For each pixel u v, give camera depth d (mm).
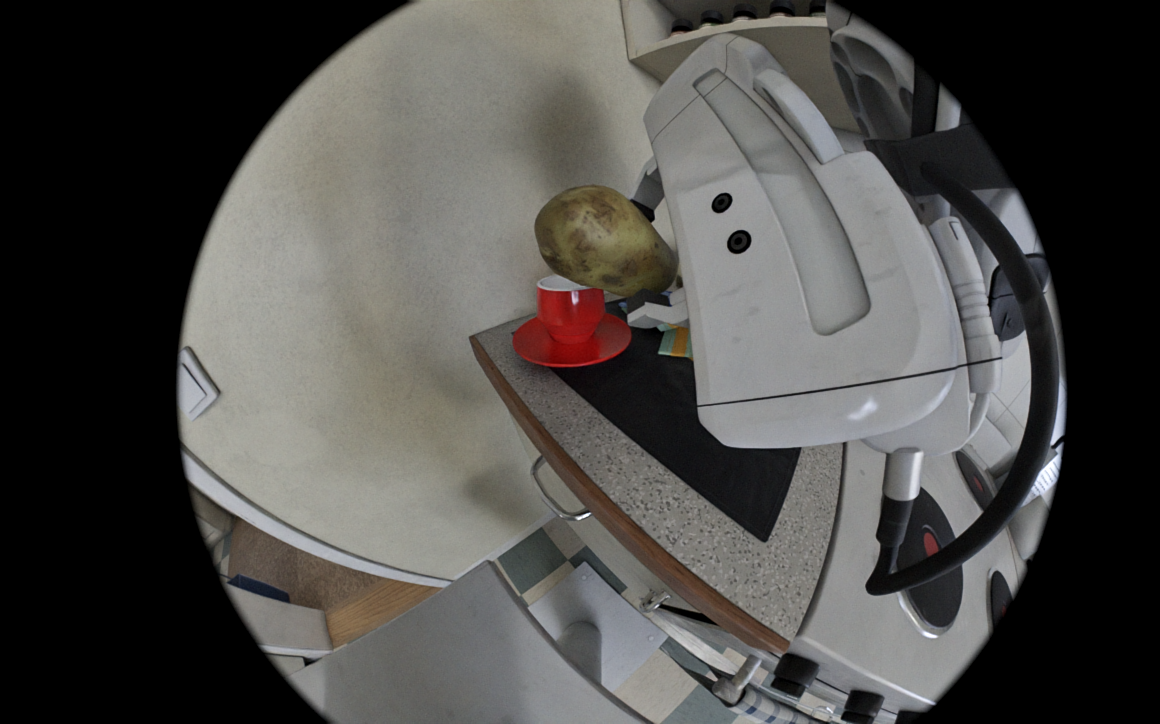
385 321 197
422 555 413
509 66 89
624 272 90
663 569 116
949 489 111
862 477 154
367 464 239
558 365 224
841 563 98
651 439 188
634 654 487
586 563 755
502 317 335
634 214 78
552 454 172
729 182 51
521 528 755
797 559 109
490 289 294
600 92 178
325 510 174
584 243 74
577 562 763
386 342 210
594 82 160
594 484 155
